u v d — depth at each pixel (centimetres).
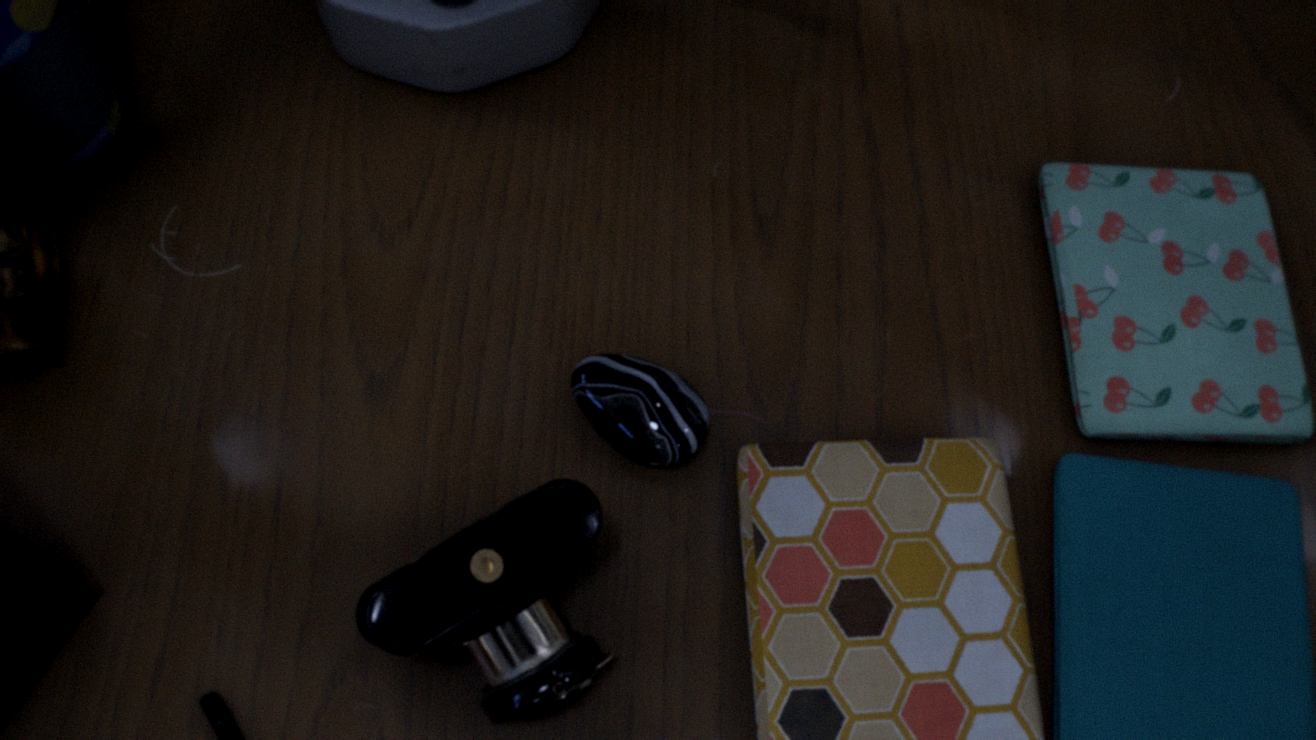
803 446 48.8
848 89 56.4
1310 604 48.1
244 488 49.0
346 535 48.4
